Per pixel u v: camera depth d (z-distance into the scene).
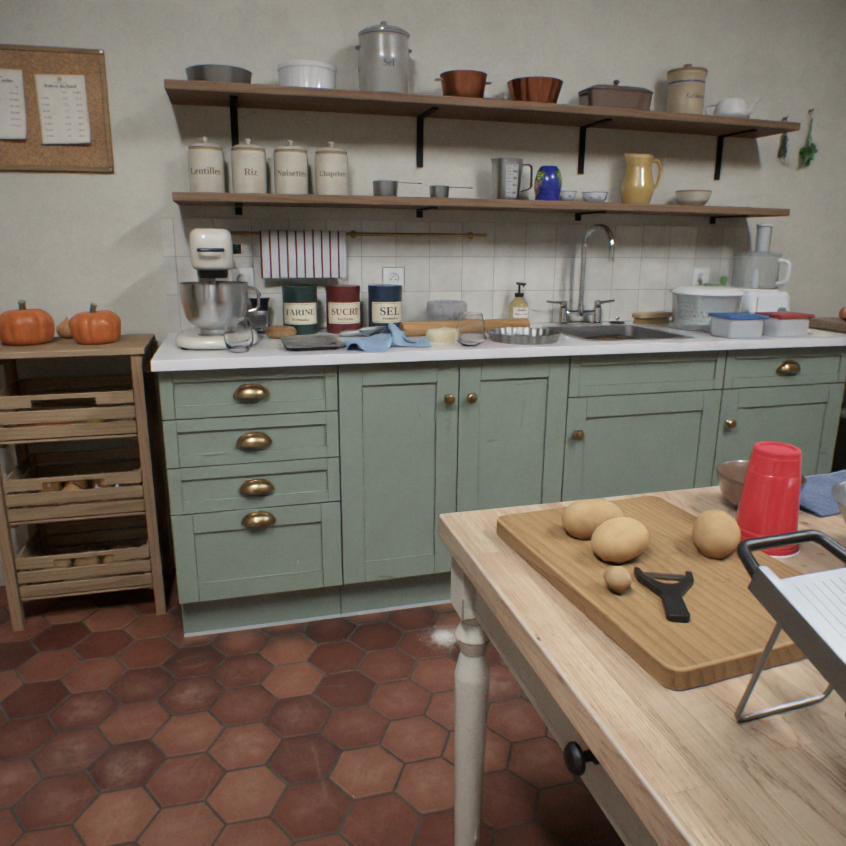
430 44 2.403
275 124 2.334
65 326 2.207
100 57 2.135
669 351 2.248
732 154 2.820
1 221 2.186
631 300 2.852
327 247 2.423
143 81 2.197
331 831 1.438
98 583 2.206
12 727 1.731
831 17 2.789
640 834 0.642
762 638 0.724
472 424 2.164
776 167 2.890
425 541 2.230
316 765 1.624
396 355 2.005
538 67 2.523
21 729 1.725
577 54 2.549
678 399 2.348
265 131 2.331
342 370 2.012
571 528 0.961
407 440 2.128
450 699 1.868
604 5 2.531
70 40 2.116
